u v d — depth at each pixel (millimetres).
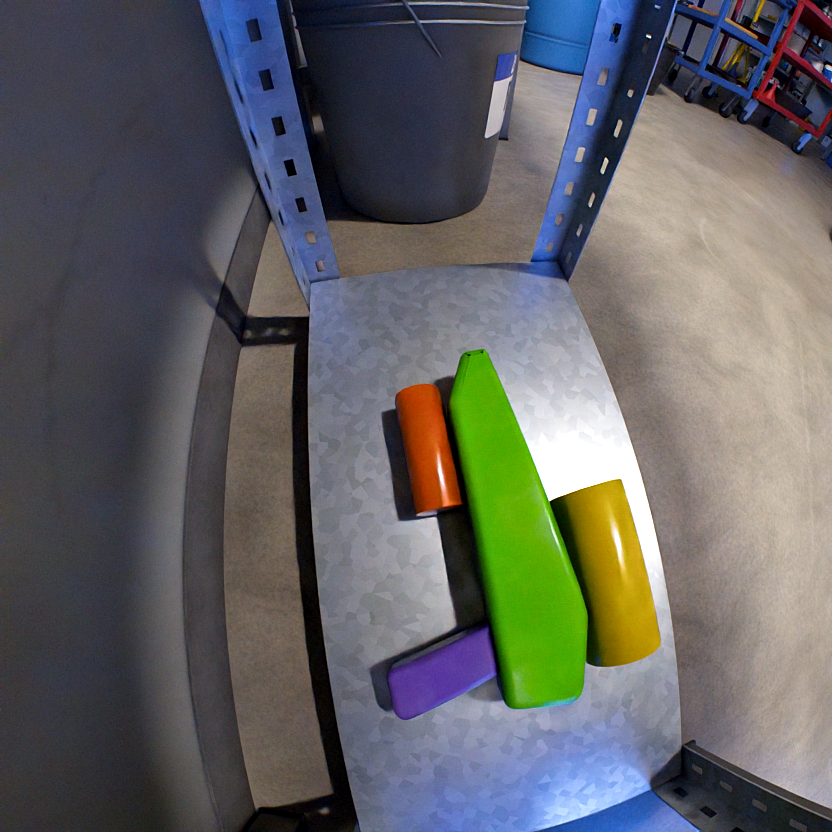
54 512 129
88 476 160
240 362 393
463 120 330
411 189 420
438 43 230
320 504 262
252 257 434
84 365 161
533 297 337
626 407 367
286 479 340
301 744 241
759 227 555
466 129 344
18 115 65
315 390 298
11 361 105
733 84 788
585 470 270
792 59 548
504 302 333
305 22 220
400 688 184
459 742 193
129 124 159
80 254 147
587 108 193
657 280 448
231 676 264
